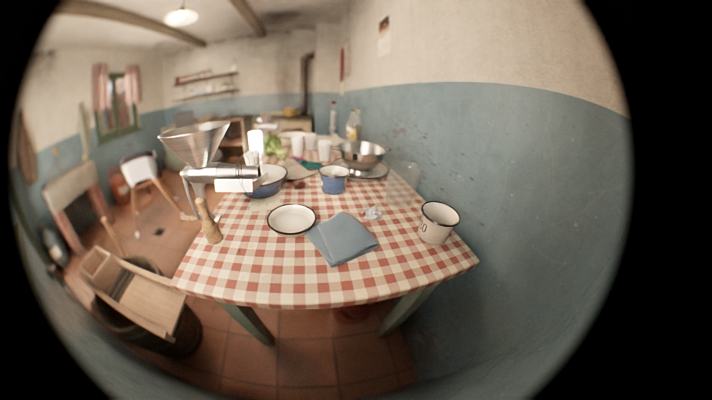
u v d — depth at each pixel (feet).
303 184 2.453
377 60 3.557
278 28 7.593
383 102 3.539
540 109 0.557
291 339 2.199
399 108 2.889
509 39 0.618
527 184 0.747
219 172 1.337
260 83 9.168
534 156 0.675
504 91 0.877
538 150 0.633
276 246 1.389
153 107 7.618
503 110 0.937
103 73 2.940
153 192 6.384
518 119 0.794
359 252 1.286
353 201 2.074
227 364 1.474
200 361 1.337
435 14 1.401
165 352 0.967
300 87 8.980
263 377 1.404
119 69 4.048
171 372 0.830
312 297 0.966
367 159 2.446
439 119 1.878
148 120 7.350
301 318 2.639
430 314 1.655
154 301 1.101
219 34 6.972
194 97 8.403
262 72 8.914
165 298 1.210
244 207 1.887
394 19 2.415
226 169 1.353
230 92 8.953
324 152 3.237
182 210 5.480
